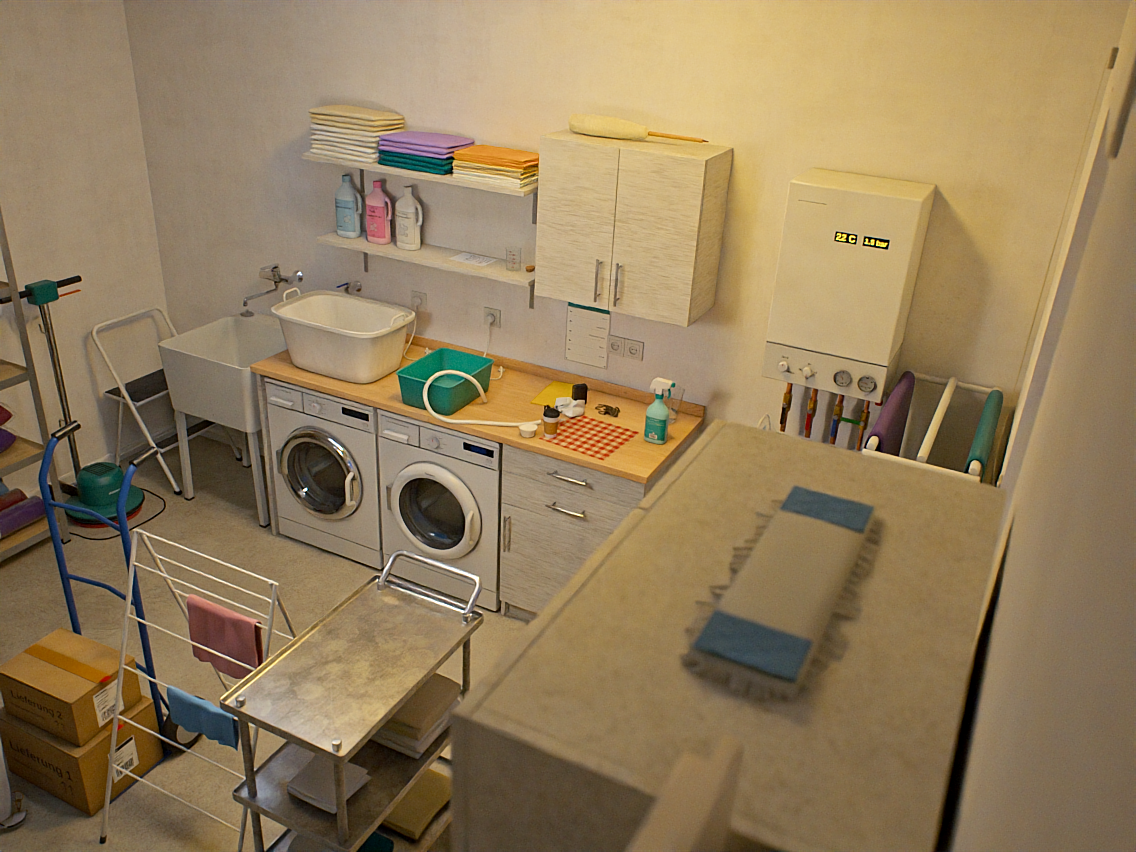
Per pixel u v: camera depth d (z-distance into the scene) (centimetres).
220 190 487.2
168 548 460.0
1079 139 312.3
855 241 326.3
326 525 455.5
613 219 363.2
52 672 315.6
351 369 417.5
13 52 428.0
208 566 448.7
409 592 298.5
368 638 278.0
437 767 320.4
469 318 447.6
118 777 326.1
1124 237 72.9
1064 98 309.9
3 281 408.3
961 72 320.1
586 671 95.1
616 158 353.6
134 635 402.6
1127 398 45.5
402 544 437.2
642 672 95.4
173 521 481.1
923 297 352.5
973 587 111.6
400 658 271.0
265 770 274.0
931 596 109.6
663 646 99.2
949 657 100.0
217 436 557.7
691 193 345.8
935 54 321.6
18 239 450.8
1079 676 37.4
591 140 360.9
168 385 468.6
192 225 505.2
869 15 326.0
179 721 295.2
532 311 430.6
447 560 428.1
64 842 310.9
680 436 391.7
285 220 475.4
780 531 117.1
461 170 391.2
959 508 127.9
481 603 428.9
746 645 97.1
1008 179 325.7
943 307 350.7
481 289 438.5
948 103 325.3
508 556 410.0
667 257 359.2
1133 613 30.1
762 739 88.1
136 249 510.4
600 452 375.4
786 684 93.2
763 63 347.0
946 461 371.6
